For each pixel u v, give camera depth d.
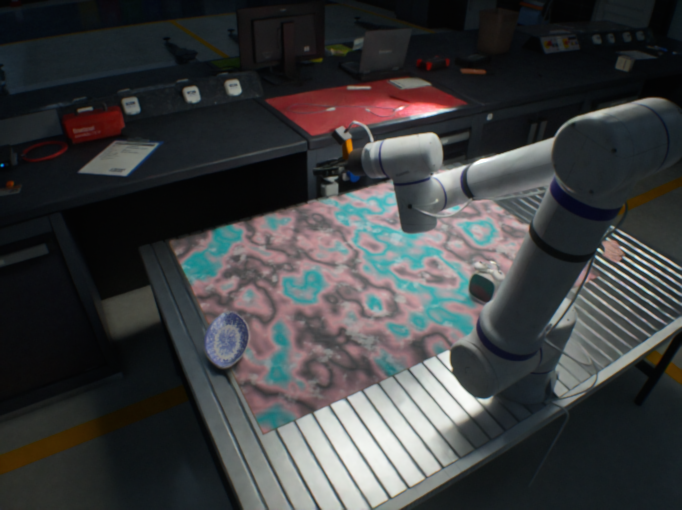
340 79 2.796
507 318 1.026
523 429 1.257
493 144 2.787
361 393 1.344
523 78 2.950
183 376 2.024
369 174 1.293
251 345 1.476
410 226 1.266
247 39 2.540
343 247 1.893
